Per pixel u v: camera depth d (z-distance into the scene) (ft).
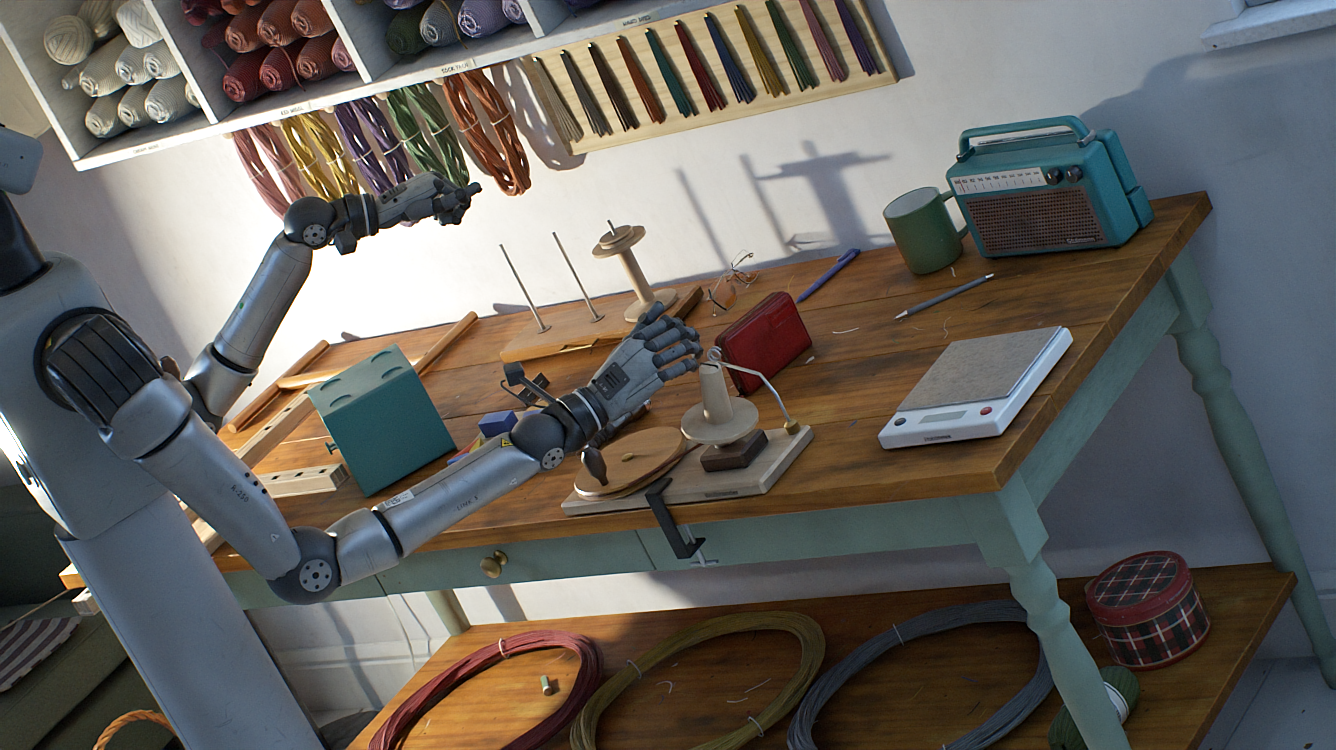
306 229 12.409
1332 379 12.131
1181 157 11.900
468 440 13.127
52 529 16.782
